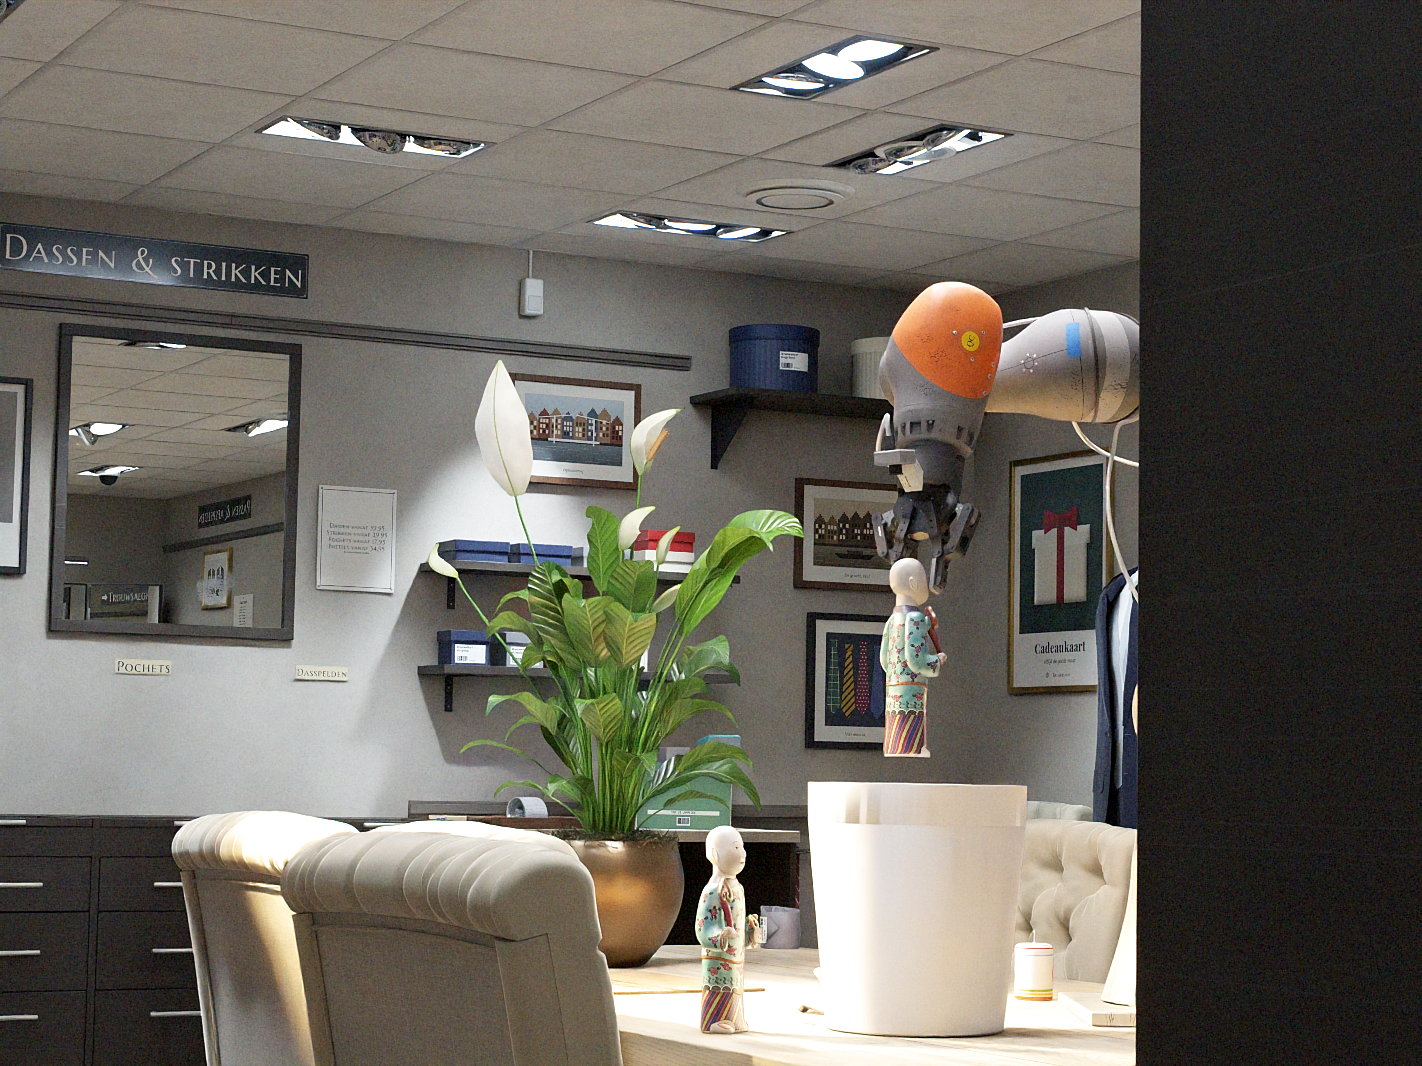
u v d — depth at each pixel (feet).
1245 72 1.952
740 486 29.348
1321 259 1.872
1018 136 23.034
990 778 30.118
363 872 9.081
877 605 30.032
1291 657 1.877
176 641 26.430
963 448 11.060
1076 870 14.413
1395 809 1.782
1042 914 14.549
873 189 25.215
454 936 8.711
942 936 10.446
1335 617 1.841
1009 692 29.777
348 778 27.138
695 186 25.214
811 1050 9.904
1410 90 1.806
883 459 10.821
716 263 28.984
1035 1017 11.455
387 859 8.987
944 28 19.771
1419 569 1.775
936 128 22.742
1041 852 14.707
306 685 26.999
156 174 25.098
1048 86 21.366
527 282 28.207
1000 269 29.044
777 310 29.689
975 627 30.523
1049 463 29.435
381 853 9.054
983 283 29.872
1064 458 29.145
